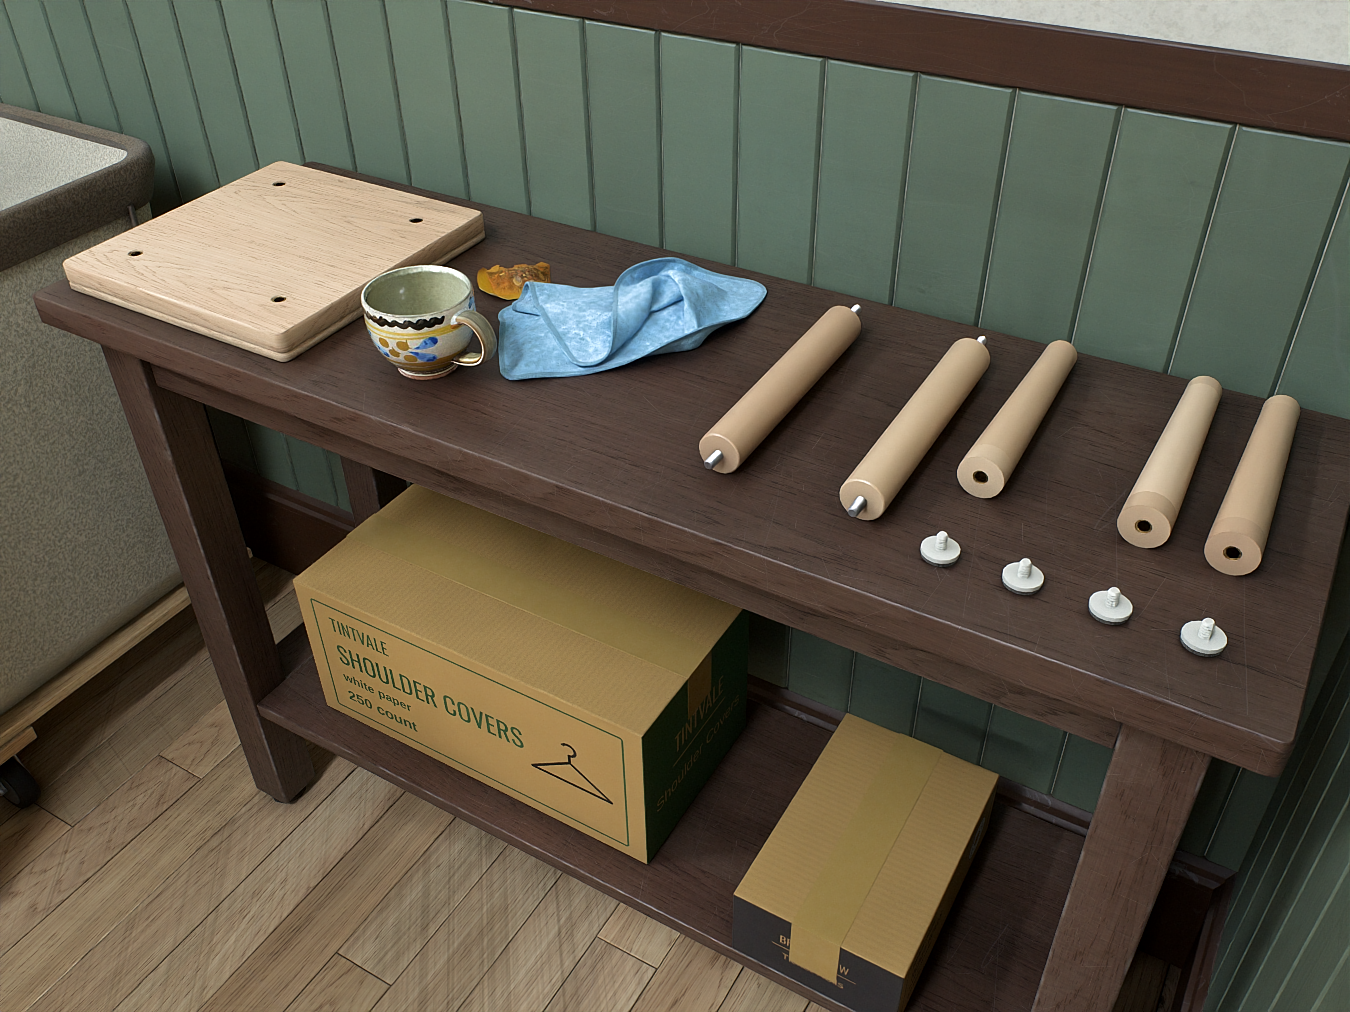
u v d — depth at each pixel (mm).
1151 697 699
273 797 1568
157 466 1231
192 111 1460
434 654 1238
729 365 998
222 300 1043
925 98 980
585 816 1258
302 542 1859
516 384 979
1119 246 963
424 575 1310
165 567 1641
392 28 1229
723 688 1284
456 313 945
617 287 1064
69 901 1454
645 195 1178
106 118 1555
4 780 1526
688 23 1050
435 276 1001
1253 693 699
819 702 1453
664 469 883
